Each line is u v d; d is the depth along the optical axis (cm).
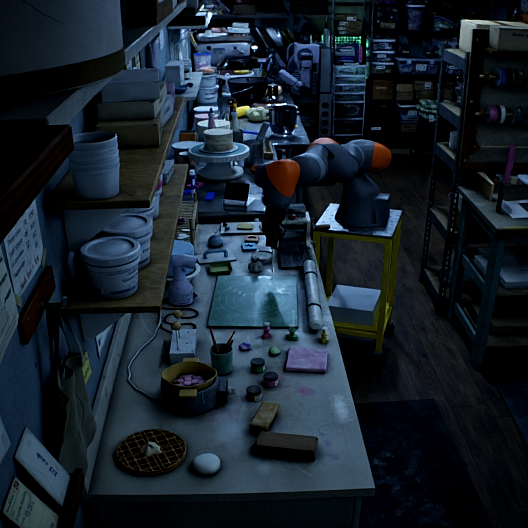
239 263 280.8
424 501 266.0
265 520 168.3
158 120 180.4
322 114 605.6
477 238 384.3
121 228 166.9
